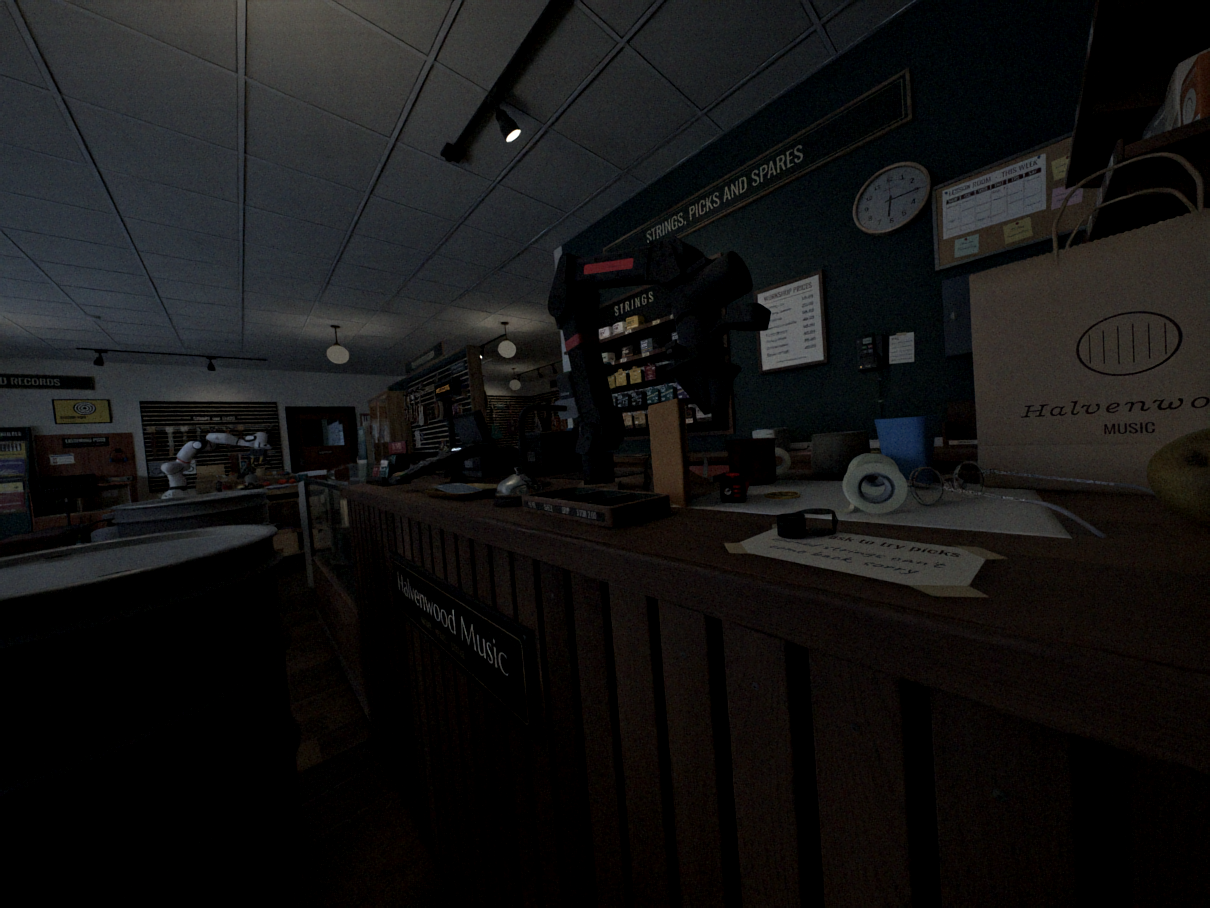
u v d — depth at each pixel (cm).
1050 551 26.9
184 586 77.9
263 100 194.5
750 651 27.8
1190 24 66.5
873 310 190.9
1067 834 17.3
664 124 228.0
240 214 281.4
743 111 222.7
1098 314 42.0
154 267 347.2
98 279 361.2
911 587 22.9
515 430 1115.6
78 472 607.4
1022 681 16.8
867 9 172.1
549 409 93.2
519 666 51.1
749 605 25.8
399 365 811.3
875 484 51.6
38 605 63.9
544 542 43.1
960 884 20.2
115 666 69.6
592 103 210.2
